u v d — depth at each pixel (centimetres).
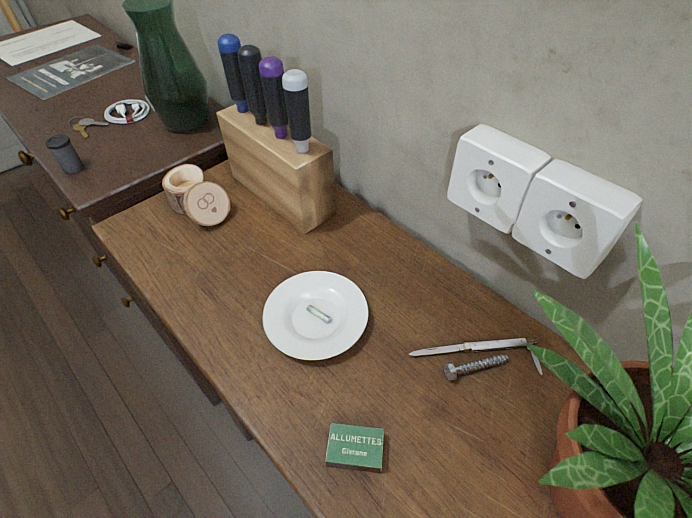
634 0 30.4
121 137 77.7
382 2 46.1
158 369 135.1
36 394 130.3
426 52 45.3
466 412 44.3
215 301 53.8
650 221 37.6
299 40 59.7
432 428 43.3
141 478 114.7
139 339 142.2
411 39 45.9
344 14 51.0
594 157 38.2
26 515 109.5
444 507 38.7
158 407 127.2
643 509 23.6
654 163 34.9
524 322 51.3
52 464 117.3
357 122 59.8
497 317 51.8
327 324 50.9
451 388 46.0
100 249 115.5
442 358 48.3
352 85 56.6
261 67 49.2
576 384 31.7
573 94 36.7
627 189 37.6
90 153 74.6
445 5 41.0
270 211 64.5
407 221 63.4
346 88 57.8
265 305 51.4
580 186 37.9
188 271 57.0
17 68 95.4
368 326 51.1
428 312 52.4
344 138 64.1
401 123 53.6
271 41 64.7
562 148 39.9
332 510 38.7
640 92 33.0
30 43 103.6
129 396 129.5
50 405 128.0
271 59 49.5
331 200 61.2
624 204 36.3
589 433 27.1
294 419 44.0
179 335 50.7
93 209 67.2
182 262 58.1
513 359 48.1
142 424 124.0
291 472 40.7
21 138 77.9
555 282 48.9
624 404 31.7
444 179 53.2
